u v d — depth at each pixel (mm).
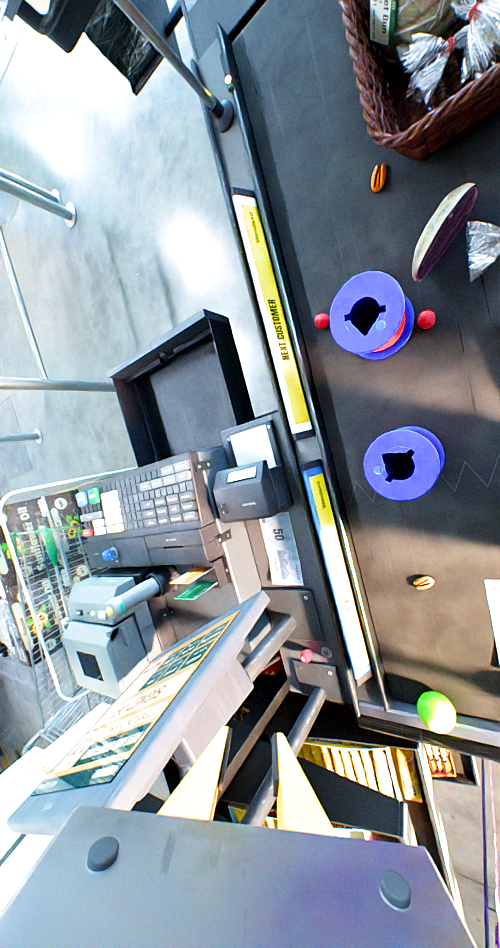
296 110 475
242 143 515
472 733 509
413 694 568
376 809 538
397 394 483
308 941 59
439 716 498
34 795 429
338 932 61
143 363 904
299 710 781
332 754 691
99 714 761
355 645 567
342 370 518
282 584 661
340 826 543
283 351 527
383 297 394
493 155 377
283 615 676
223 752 143
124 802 263
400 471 503
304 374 527
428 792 632
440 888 71
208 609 693
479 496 455
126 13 377
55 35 837
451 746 526
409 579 530
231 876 69
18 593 1600
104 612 665
